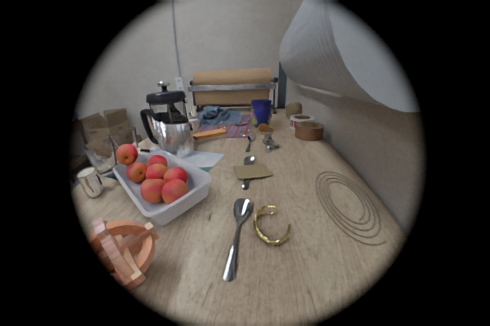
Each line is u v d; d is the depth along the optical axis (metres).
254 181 0.363
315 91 0.756
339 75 0.148
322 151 0.495
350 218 0.256
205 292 0.167
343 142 0.491
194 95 1.025
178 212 0.283
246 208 0.282
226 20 1.322
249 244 0.225
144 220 0.264
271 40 1.376
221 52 1.459
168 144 0.445
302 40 0.192
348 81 0.143
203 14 1.304
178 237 0.236
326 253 0.205
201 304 0.155
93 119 1.447
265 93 0.983
